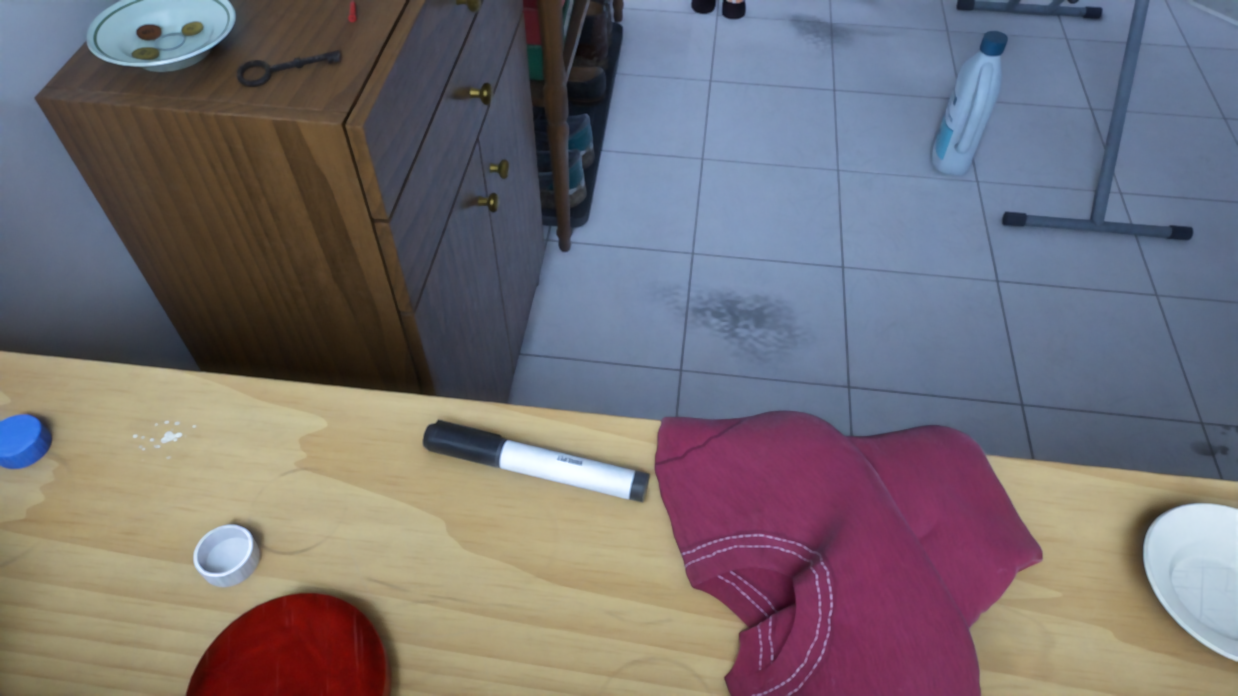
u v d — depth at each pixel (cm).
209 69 77.6
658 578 47.8
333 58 77.6
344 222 81.9
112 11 79.2
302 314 93.6
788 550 48.3
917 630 43.3
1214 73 219.5
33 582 47.5
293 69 77.7
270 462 52.3
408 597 47.0
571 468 50.2
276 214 82.2
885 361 161.6
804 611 43.8
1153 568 45.9
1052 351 163.2
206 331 98.1
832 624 43.9
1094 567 48.3
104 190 82.5
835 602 44.1
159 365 98.5
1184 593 46.9
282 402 55.0
